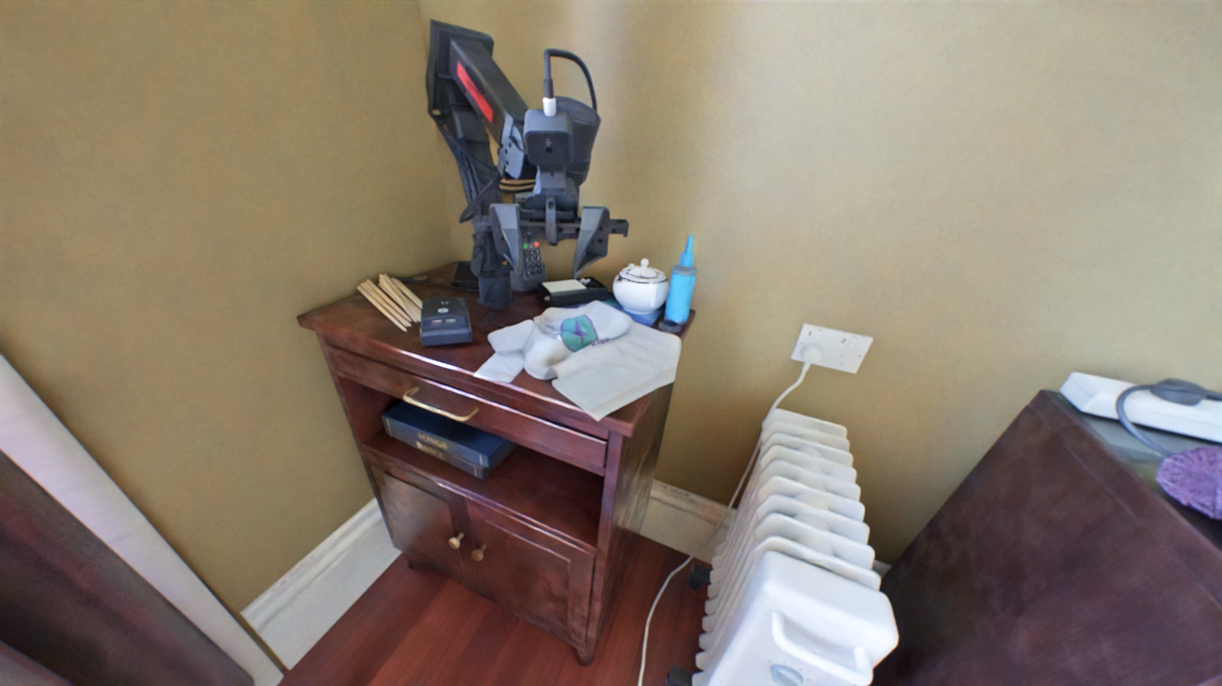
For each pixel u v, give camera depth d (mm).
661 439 959
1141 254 514
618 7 623
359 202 741
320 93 633
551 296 724
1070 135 492
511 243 385
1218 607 336
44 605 446
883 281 647
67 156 425
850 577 491
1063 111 485
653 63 638
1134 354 562
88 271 459
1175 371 552
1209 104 440
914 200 583
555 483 739
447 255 991
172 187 505
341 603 943
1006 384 643
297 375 718
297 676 846
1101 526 447
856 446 799
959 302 618
